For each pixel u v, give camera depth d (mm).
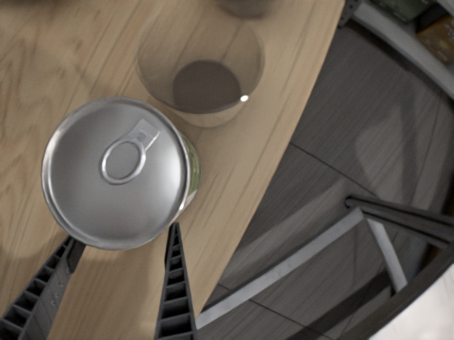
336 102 909
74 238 176
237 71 253
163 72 262
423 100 842
